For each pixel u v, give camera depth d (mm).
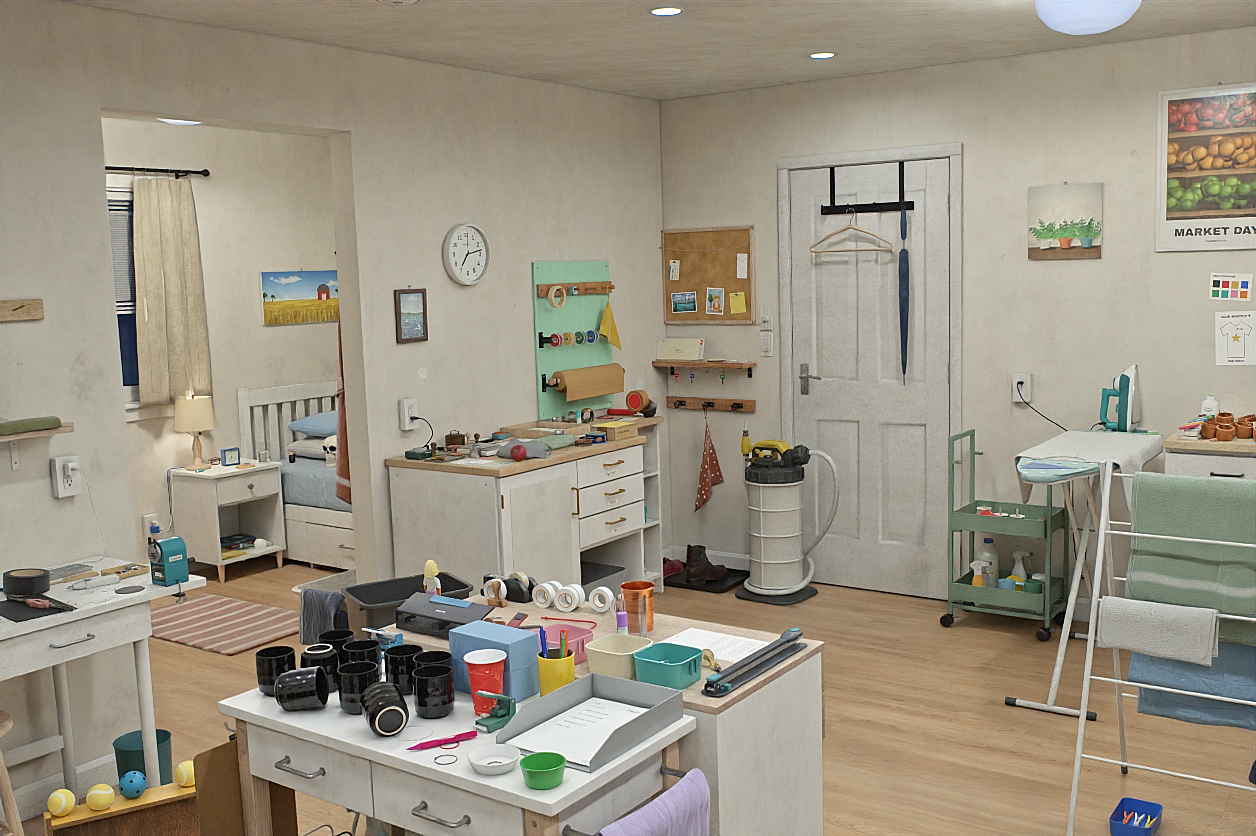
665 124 5995
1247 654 3084
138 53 3677
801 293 5671
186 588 3266
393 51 4455
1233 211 4541
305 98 4208
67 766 3519
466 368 4948
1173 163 4645
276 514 6456
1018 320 5085
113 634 3106
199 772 2273
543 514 4478
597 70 5037
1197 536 3021
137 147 6073
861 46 4661
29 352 3444
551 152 5329
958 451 5297
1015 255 5059
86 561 3533
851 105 5406
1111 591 3300
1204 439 4169
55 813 2988
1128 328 4828
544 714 2165
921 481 5444
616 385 5609
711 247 5911
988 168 5080
